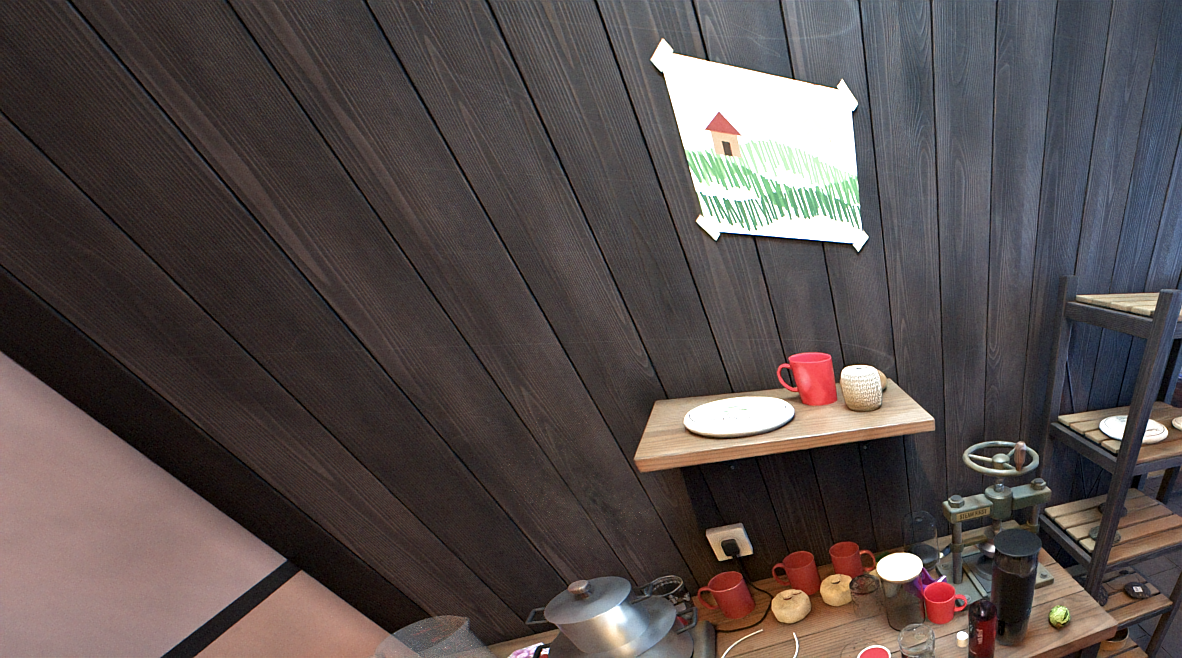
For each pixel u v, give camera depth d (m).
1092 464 1.478
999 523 1.082
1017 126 0.827
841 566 1.135
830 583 1.106
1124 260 1.083
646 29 0.588
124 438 0.608
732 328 0.827
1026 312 1.055
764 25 0.629
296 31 0.492
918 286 0.921
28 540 0.513
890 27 0.682
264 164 0.532
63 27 0.442
